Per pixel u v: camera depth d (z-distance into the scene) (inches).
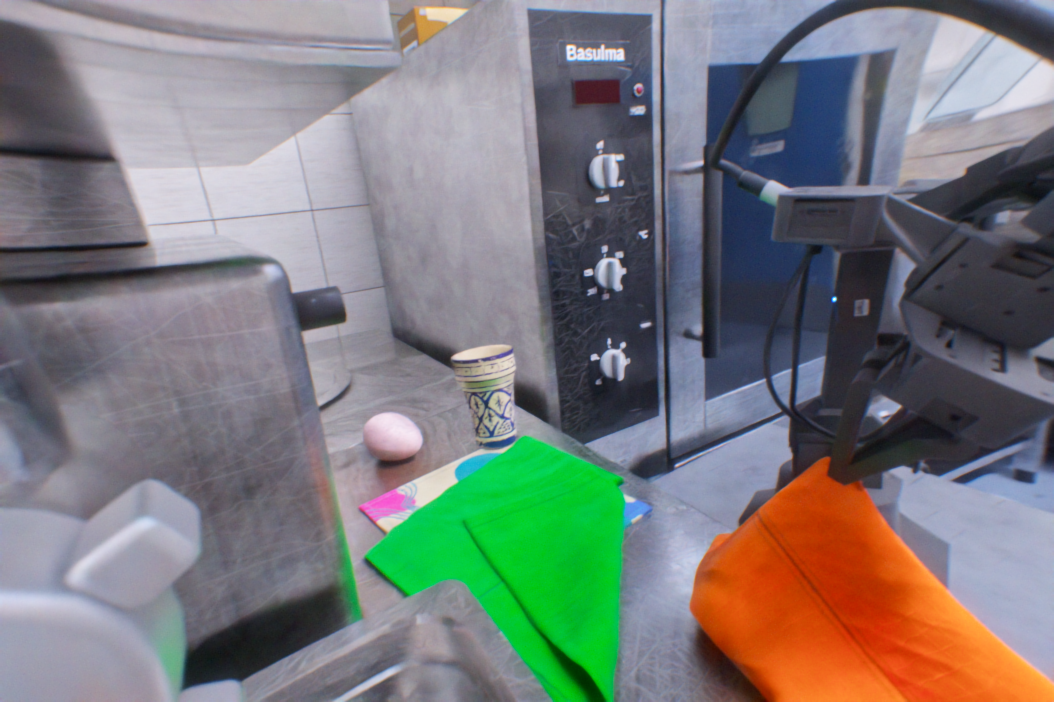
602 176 29.72
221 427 10.74
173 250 13.70
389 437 26.28
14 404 7.06
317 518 12.08
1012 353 10.27
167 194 44.92
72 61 6.37
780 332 41.61
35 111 9.43
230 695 6.50
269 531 11.62
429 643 12.10
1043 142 12.79
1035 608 25.32
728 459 37.09
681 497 33.42
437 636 12.01
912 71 42.01
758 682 13.48
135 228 16.59
